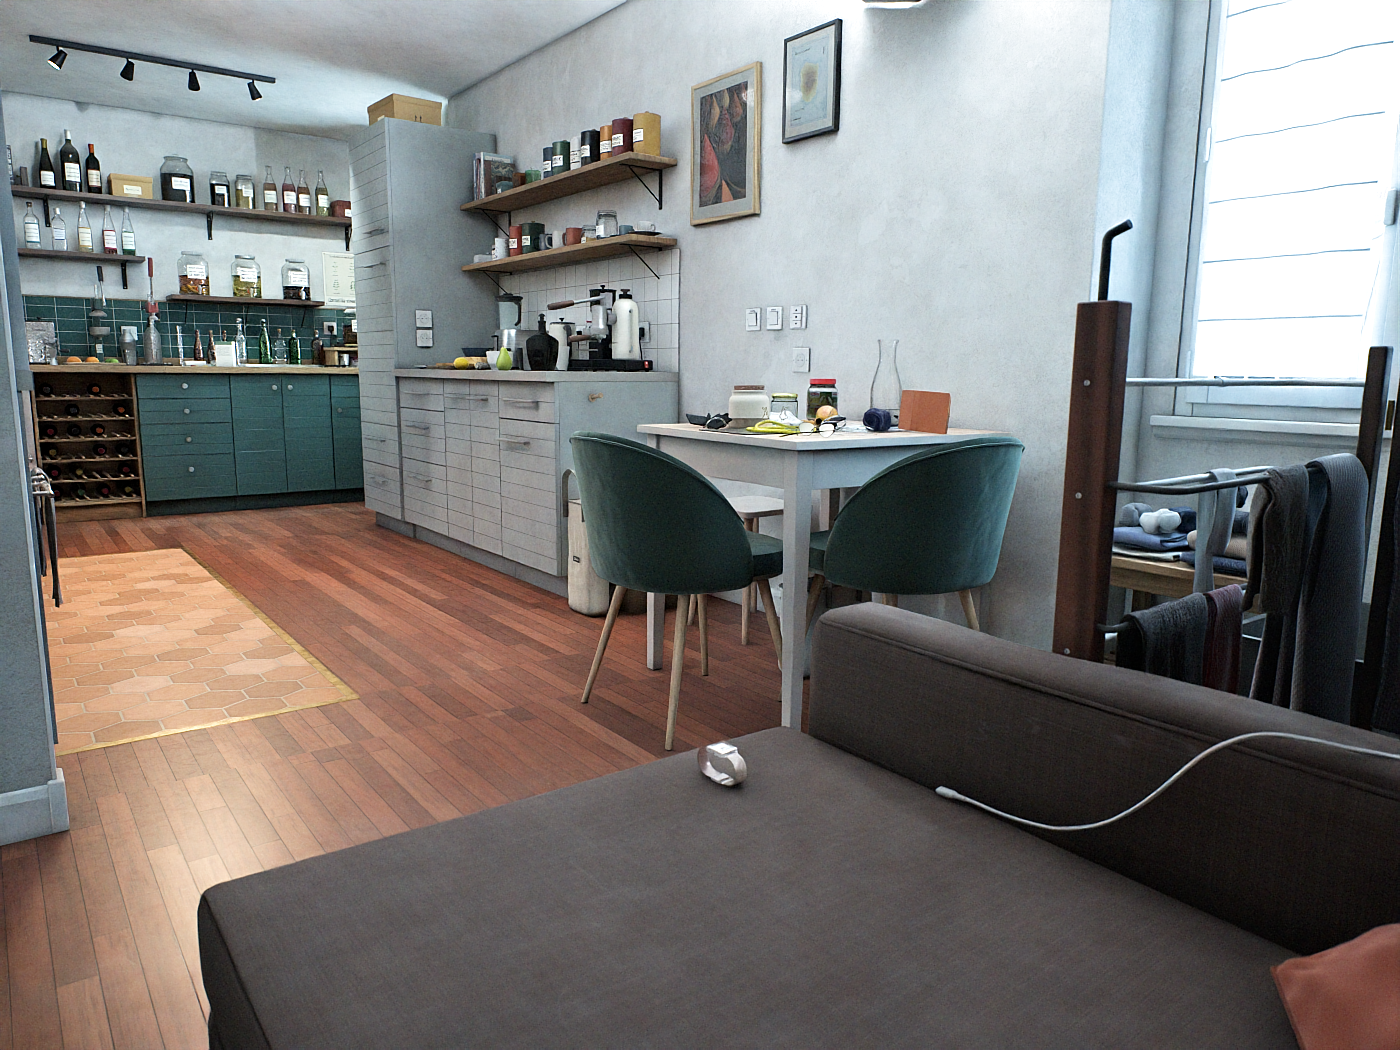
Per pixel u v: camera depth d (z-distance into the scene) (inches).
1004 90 104.90
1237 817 34.47
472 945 32.13
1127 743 37.73
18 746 72.95
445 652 122.93
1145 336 106.40
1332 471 52.42
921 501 89.08
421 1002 29.12
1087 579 45.89
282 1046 27.55
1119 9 95.36
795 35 128.30
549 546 150.65
